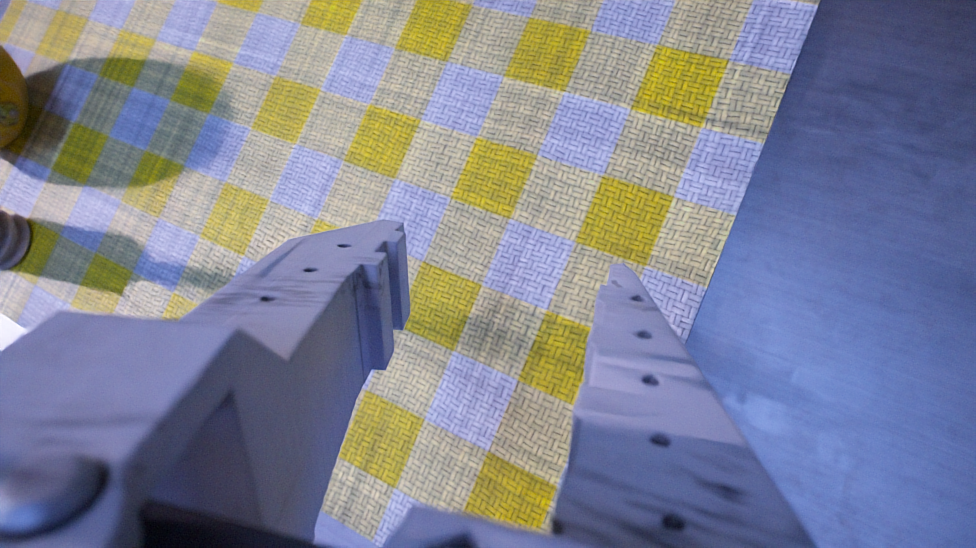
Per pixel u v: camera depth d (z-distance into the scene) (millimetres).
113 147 222
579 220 165
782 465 140
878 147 149
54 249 220
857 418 138
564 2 180
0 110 208
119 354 51
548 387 158
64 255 218
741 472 55
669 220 158
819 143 153
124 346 52
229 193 202
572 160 169
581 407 63
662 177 160
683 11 168
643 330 79
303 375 71
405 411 168
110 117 226
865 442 137
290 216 193
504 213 171
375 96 193
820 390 141
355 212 186
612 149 166
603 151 167
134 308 203
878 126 150
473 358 165
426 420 165
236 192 201
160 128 217
